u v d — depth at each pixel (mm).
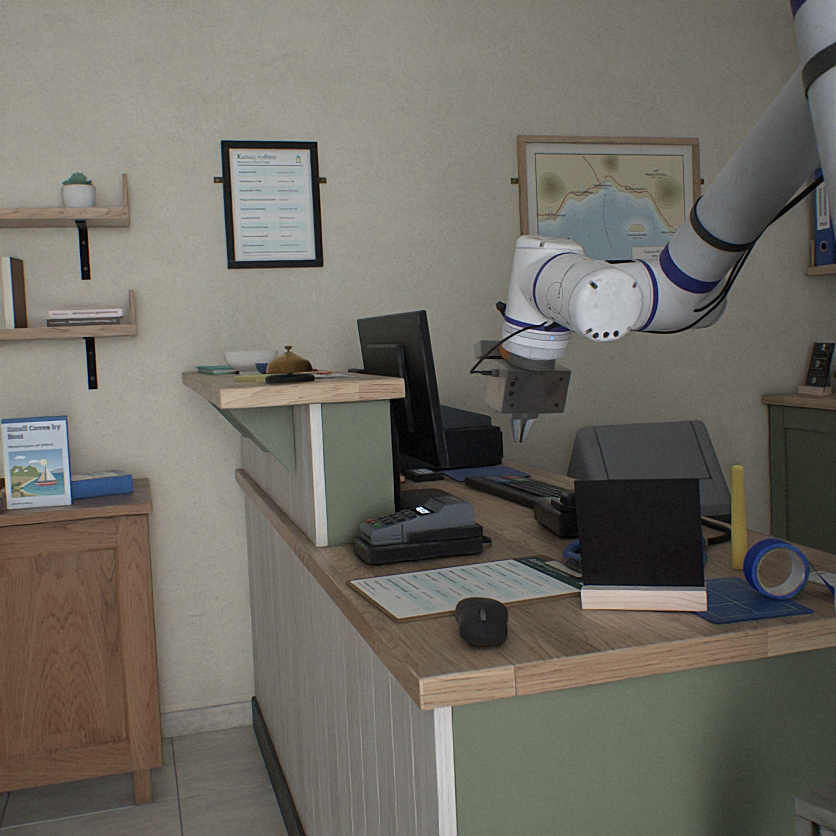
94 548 2246
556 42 2994
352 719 1448
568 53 3006
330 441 1658
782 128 1079
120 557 2262
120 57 2635
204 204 2713
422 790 1089
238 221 2731
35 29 2572
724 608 1191
